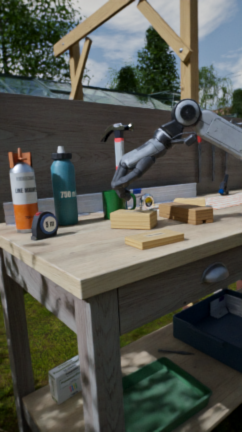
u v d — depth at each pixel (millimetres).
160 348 1360
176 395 1074
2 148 1014
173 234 678
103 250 638
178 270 666
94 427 591
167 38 1642
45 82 5024
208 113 767
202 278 721
